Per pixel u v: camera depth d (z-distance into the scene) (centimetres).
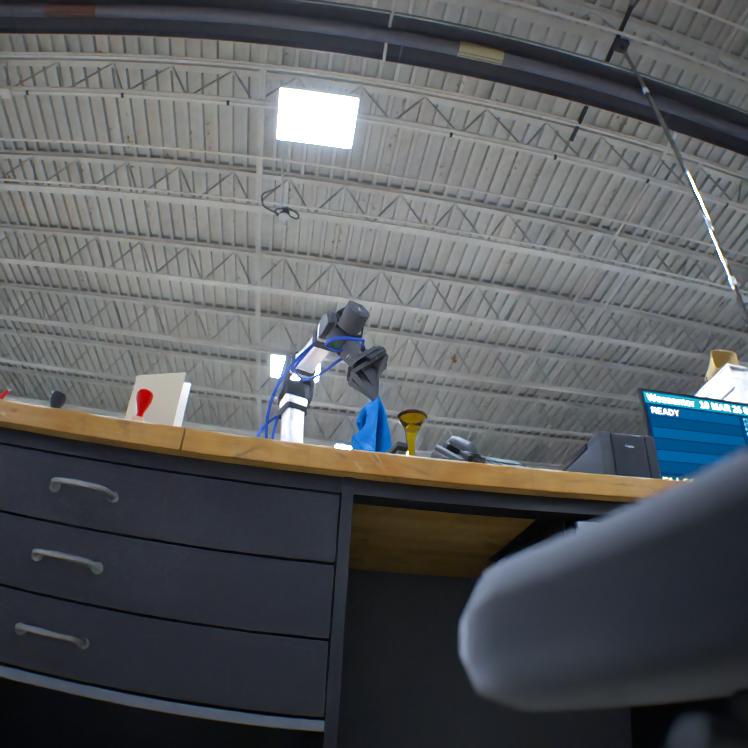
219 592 89.8
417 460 105.8
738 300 240.3
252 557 93.9
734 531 15.0
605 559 19.6
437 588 157.6
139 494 96.0
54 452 97.6
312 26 345.1
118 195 522.3
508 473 107.3
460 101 483.8
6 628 79.4
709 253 615.8
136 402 106.4
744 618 14.3
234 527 96.0
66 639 77.6
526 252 565.2
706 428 158.9
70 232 630.7
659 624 16.8
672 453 152.3
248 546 94.7
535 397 893.7
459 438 125.9
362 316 137.3
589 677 19.4
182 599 88.1
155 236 645.4
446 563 148.9
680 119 391.5
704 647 15.3
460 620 153.6
